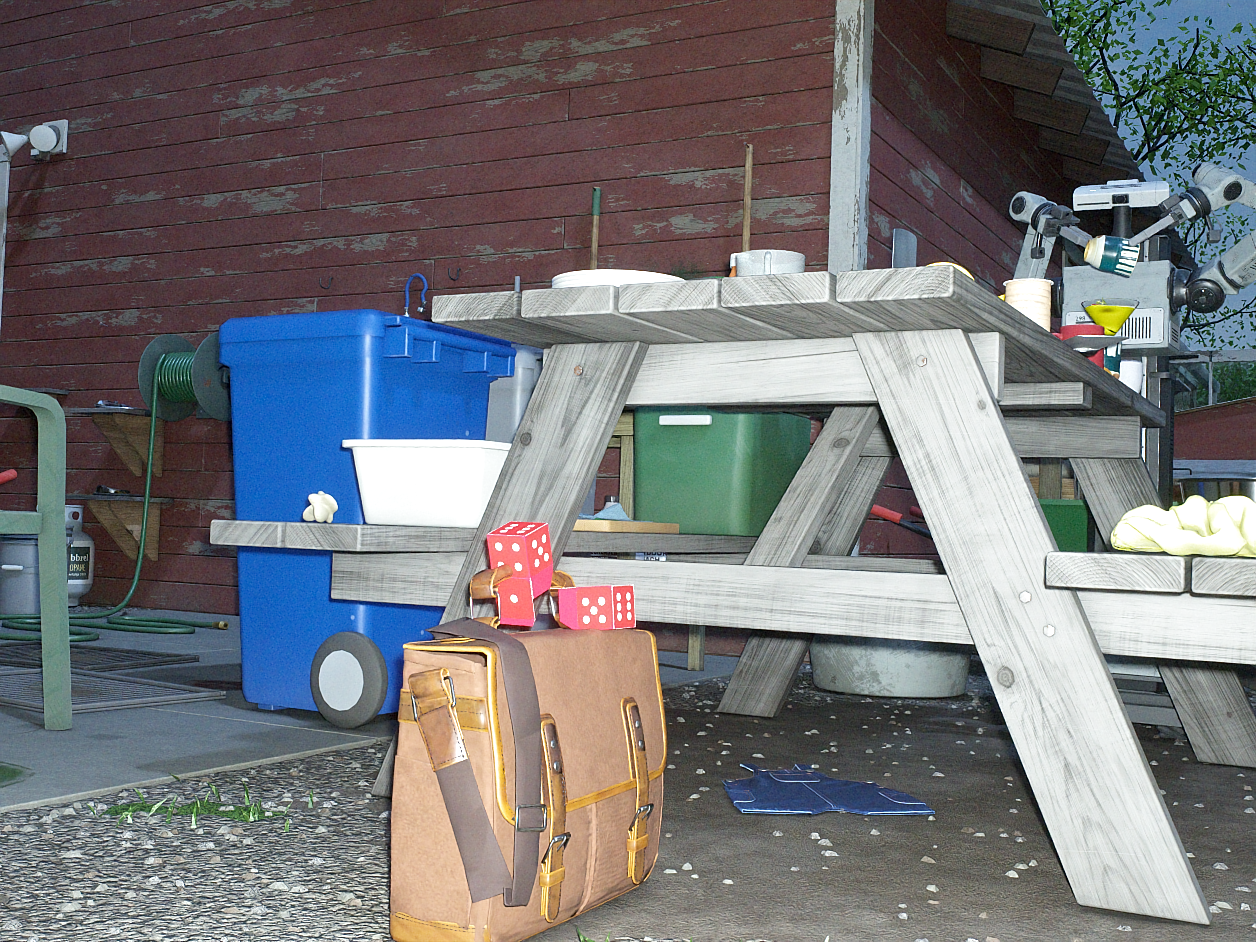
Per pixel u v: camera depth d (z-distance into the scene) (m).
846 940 1.510
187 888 1.632
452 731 1.381
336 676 2.845
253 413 3.050
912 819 2.170
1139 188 3.308
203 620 5.591
